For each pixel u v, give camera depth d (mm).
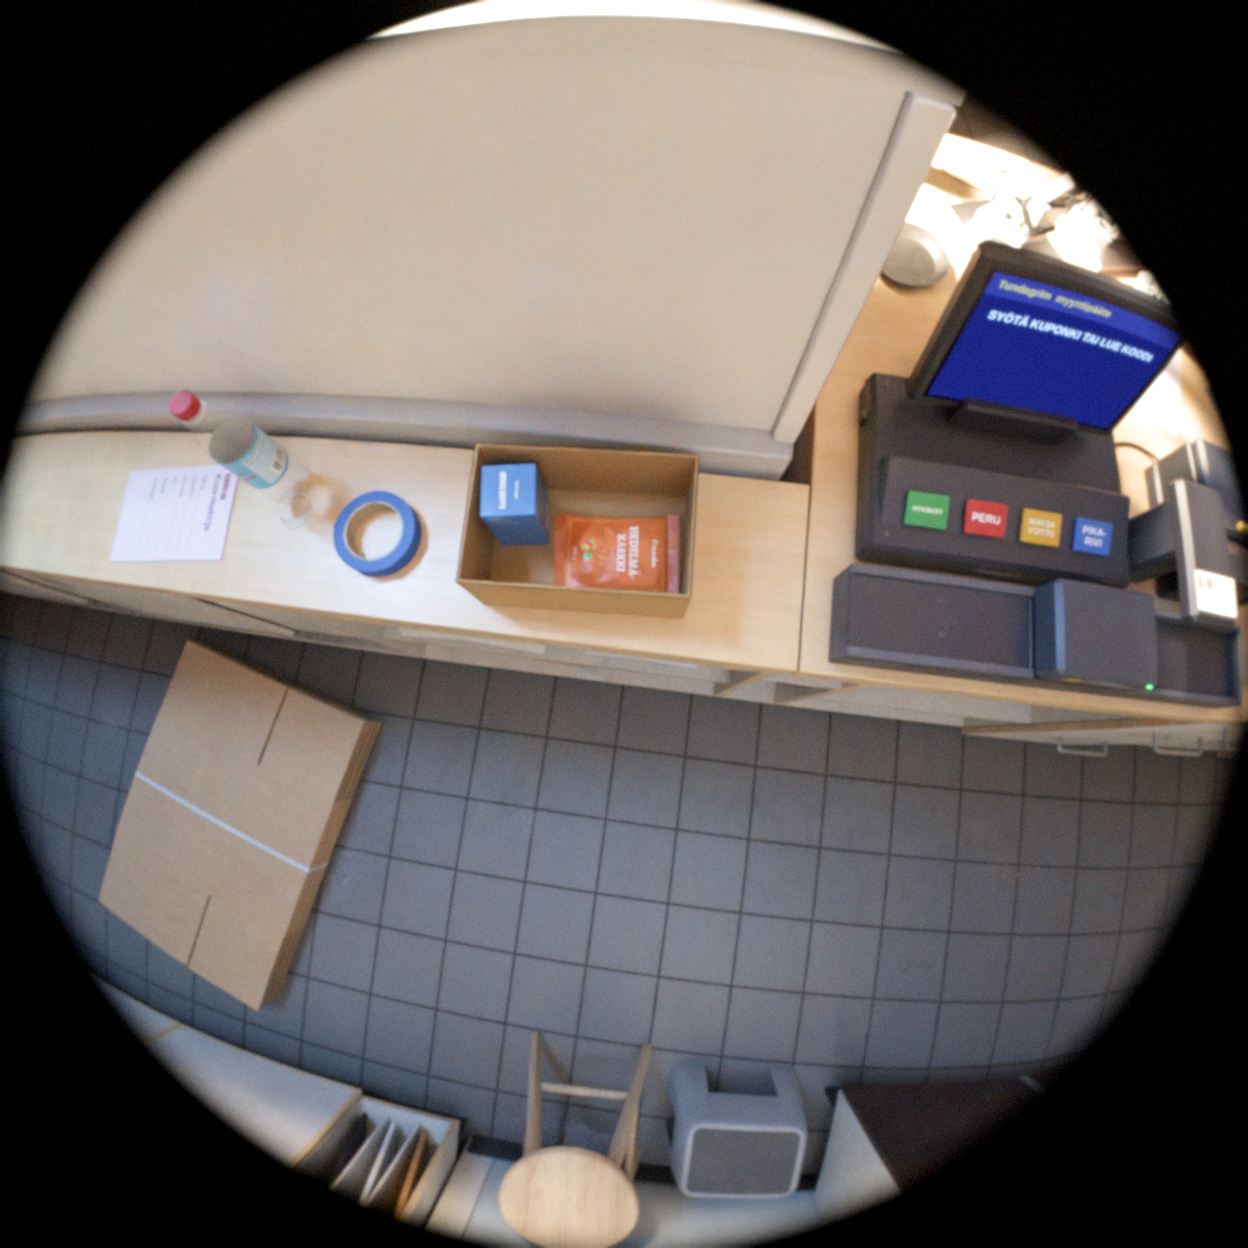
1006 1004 1368
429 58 287
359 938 1481
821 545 701
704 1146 1149
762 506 714
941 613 616
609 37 270
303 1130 1072
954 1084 1236
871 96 284
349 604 711
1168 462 649
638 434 696
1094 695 648
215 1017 1440
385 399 722
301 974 1464
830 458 724
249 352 639
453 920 1484
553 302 517
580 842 1514
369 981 1456
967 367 591
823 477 719
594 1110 1367
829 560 697
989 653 604
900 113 290
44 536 759
